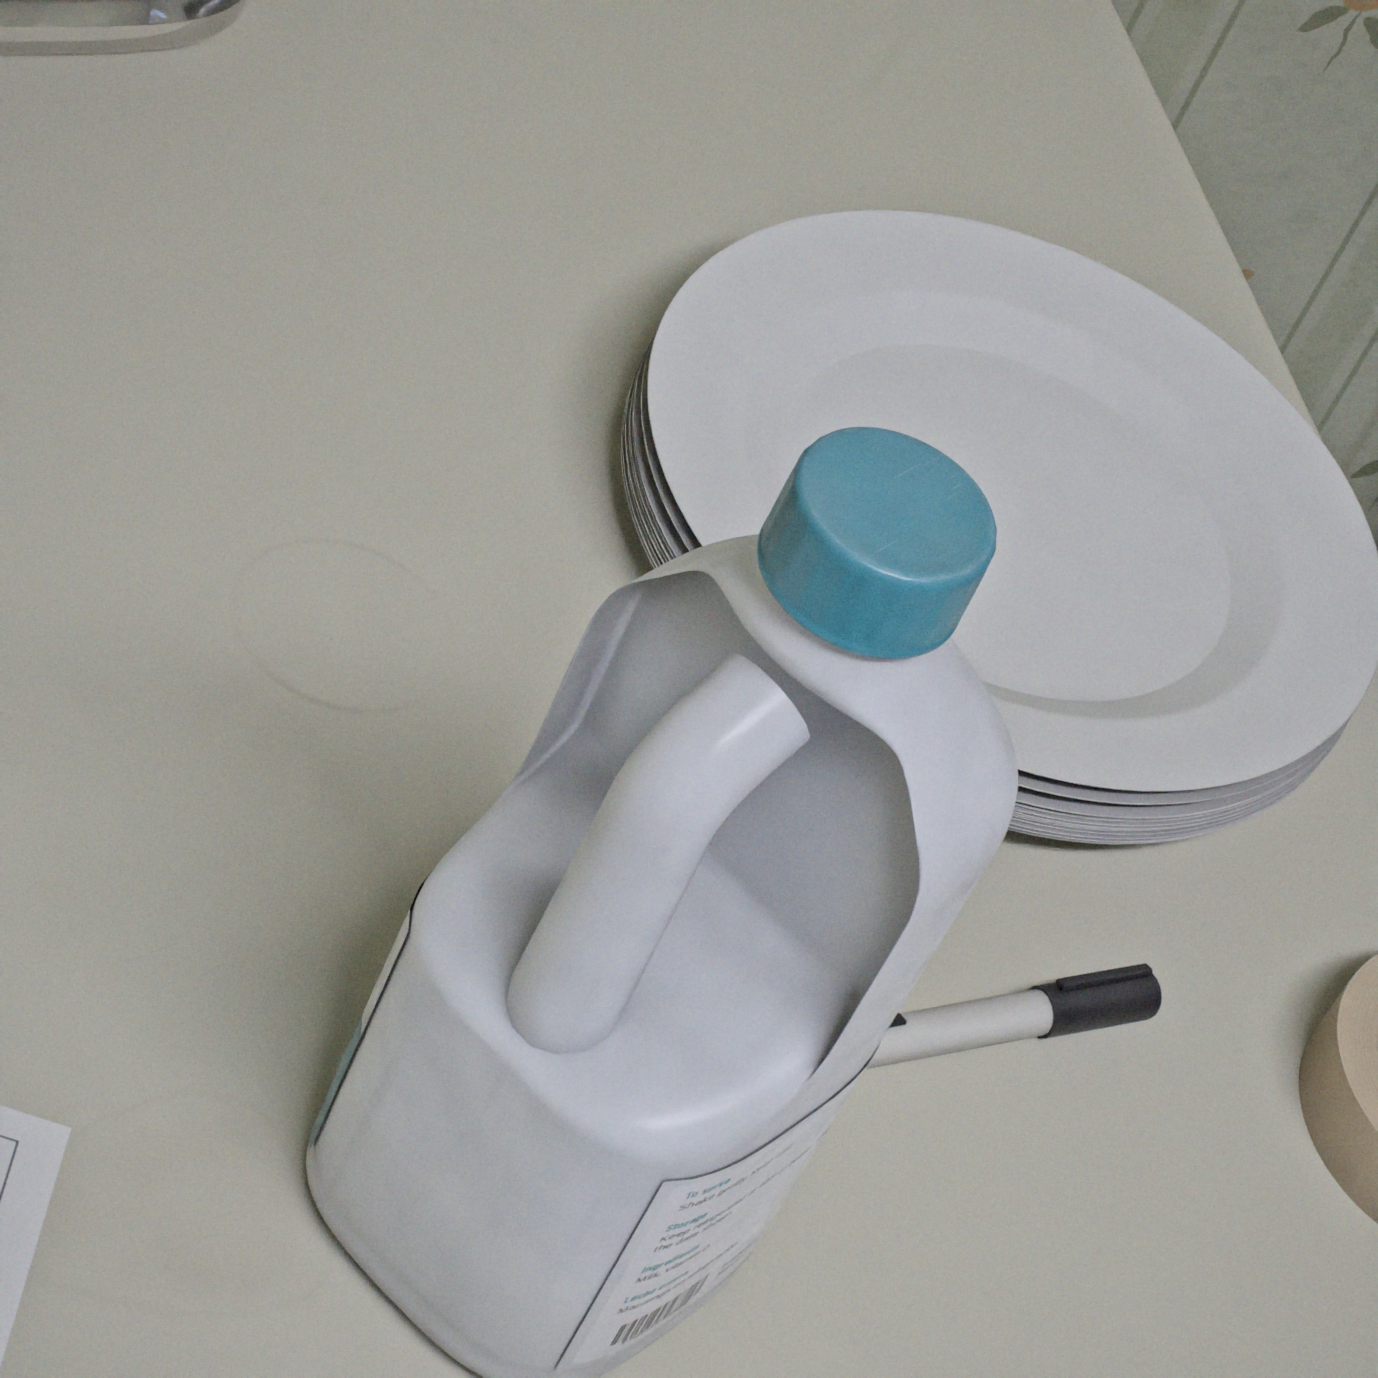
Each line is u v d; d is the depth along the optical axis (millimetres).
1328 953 1094
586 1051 836
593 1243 855
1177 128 1622
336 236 1159
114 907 961
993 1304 969
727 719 782
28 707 995
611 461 1132
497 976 843
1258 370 1199
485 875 855
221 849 985
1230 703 1097
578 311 1173
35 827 969
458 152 1205
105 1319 879
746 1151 847
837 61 1305
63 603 1023
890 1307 957
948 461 781
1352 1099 1026
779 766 829
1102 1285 985
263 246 1145
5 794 973
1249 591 1143
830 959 843
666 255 1205
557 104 1238
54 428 1066
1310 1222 1023
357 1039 885
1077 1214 998
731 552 805
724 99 1269
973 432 1155
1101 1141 1018
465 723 1043
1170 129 1345
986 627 1099
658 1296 885
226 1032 946
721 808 786
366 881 994
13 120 1146
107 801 983
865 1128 994
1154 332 1199
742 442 1104
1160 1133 1027
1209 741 1081
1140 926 1076
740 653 824
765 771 788
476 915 849
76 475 1056
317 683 1035
